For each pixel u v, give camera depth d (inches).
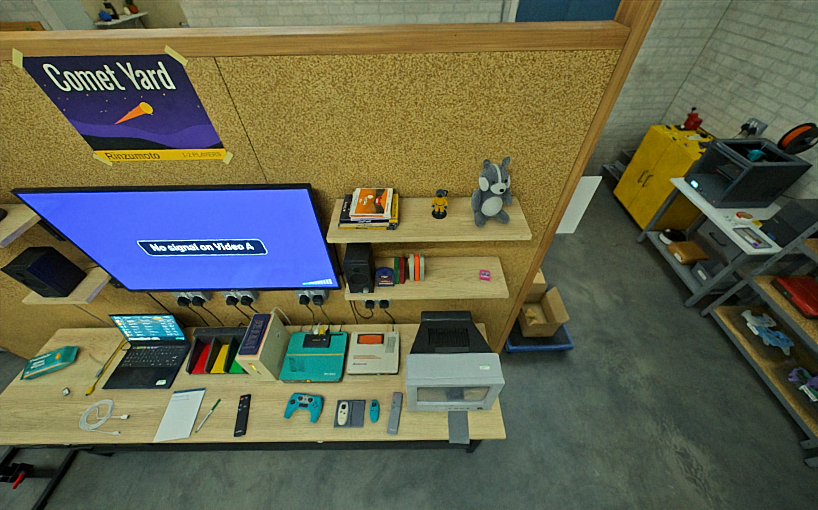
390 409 53.61
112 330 66.03
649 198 120.79
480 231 38.17
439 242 50.13
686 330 96.48
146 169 39.76
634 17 28.59
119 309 64.32
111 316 58.40
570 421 79.03
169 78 31.82
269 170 39.99
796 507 66.70
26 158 38.48
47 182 41.11
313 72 31.54
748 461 72.57
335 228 38.94
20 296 60.57
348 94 33.14
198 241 44.38
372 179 41.12
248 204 39.47
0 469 66.98
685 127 116.65
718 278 90.99
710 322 98.32
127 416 53.84
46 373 59.13
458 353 47.46
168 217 41.00
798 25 87.60
